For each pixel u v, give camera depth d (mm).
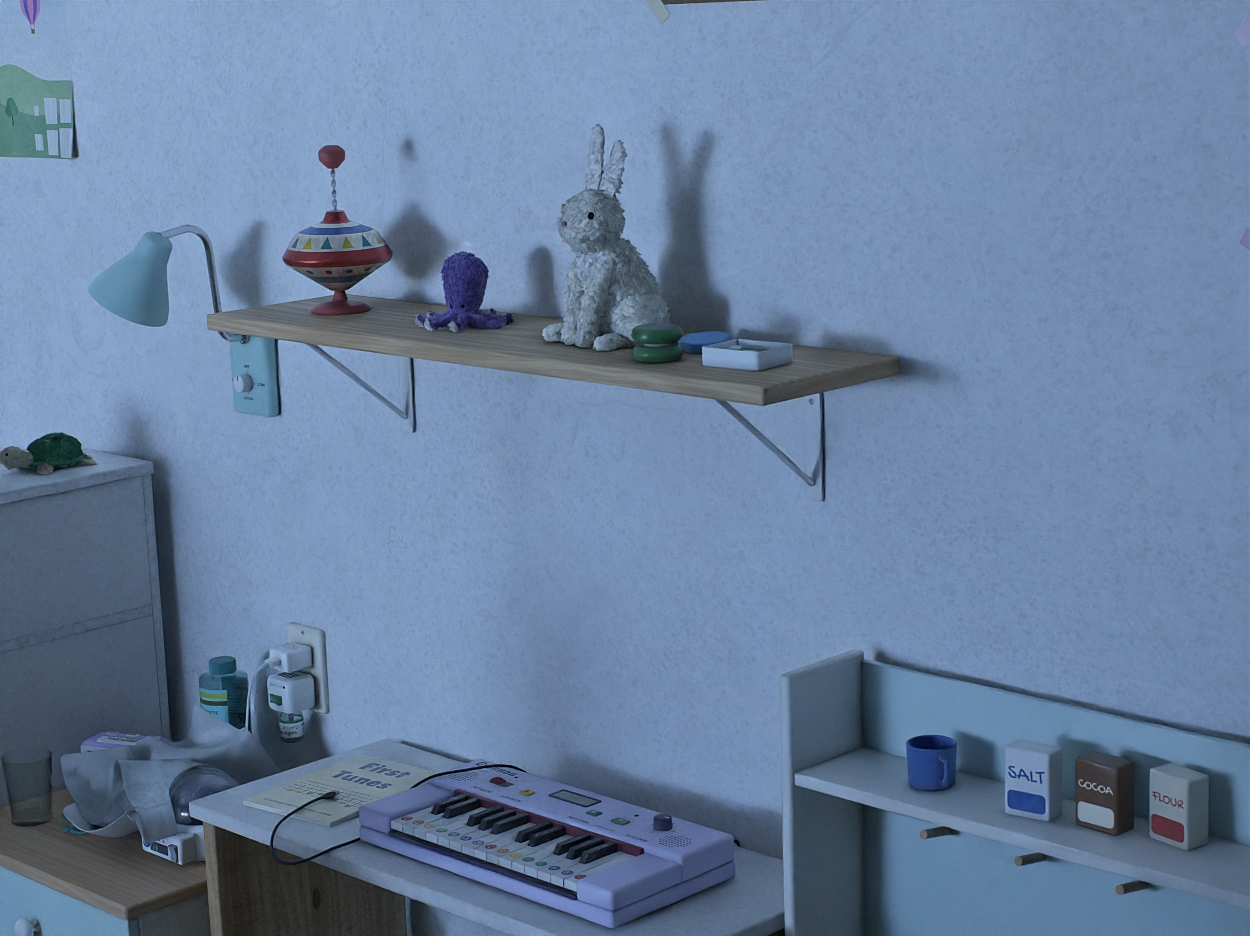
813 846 2613
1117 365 2377
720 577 2804
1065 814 2424
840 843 2646
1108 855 2312
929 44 2469
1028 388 2456
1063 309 2410
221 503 3472
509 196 2943
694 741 2880
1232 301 2276
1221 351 2293
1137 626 2413
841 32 2545
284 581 3398
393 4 3031
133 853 3210
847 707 2626
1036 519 2477
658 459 2842
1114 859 2302
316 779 3090
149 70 3416
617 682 2956
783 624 2747
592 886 2601
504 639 3089
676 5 2701
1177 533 2362
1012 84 2407
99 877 3130
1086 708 2473
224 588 3503
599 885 2599
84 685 3492
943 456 2547
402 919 3285
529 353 2660
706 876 2687
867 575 2648
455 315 2855
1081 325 2398
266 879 3109
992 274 2463
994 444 2498
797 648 2738
